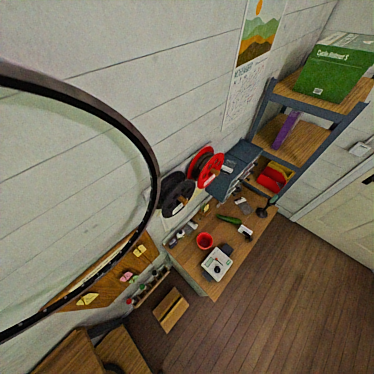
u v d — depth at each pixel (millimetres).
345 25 945
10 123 233
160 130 465
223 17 401
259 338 1453
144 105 379
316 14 804
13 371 630
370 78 913
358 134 1185
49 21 206
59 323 682
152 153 352
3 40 189
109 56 274
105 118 239
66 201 373
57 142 291
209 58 445
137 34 286
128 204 556
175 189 539
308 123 1244
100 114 230
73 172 345
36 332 592
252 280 1730
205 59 436
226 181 880
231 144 981
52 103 254
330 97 745
